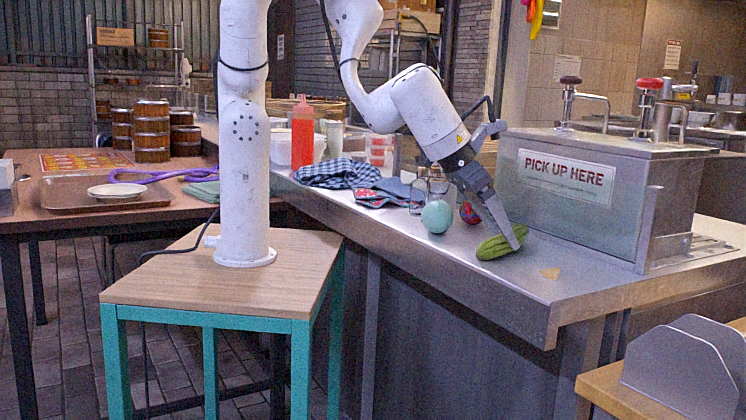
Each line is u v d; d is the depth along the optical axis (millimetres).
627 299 803
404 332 1376
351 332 1634
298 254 1147
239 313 884
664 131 2386
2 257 1288
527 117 4240
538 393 992
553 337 735
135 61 5349
